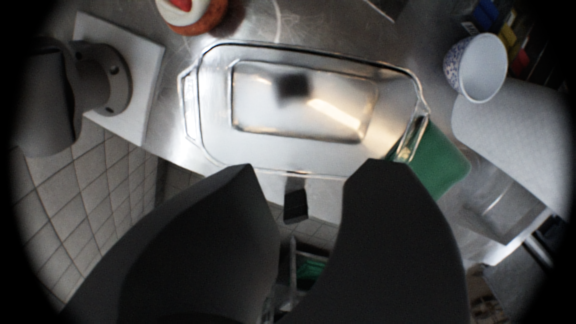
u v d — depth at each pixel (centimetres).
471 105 21.1
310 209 34.0
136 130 24.8
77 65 15.0
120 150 70.6
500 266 204.7
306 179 30.7
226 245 7.0
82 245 56.9
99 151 56.8
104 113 21.9
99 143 55.7
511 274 183.2
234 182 7.5
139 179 97.7
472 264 237.9
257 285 8.7
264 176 30.4
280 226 167.4
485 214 61.5
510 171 16.6
